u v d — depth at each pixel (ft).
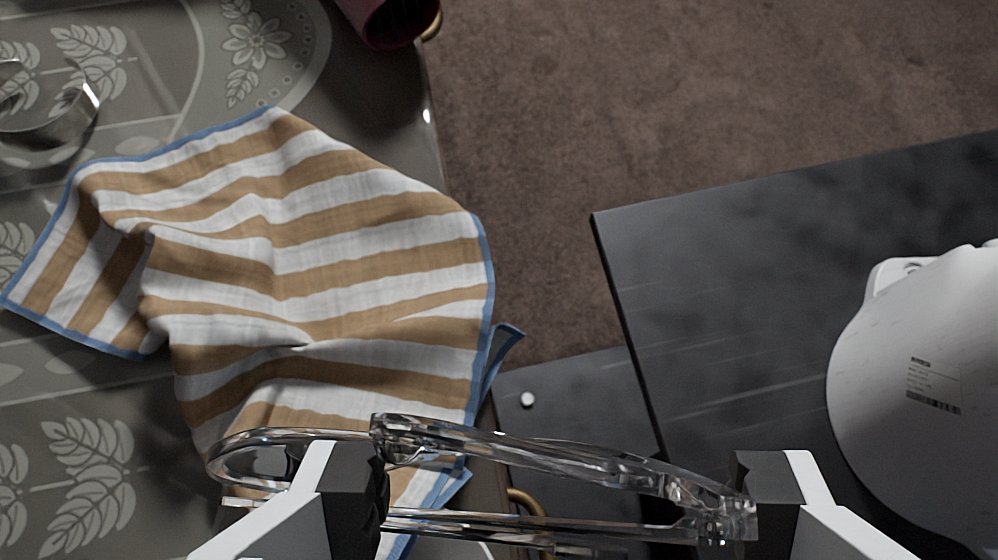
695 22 4.453
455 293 1.234
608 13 4.468
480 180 4.062
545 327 3.769
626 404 3.596
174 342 1.061
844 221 1.566
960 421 1.121
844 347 1.437
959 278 1.209
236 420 1.131
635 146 4.149
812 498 0.433
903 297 1.343
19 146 1.328
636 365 1.459
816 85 4.307
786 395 1.434
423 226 1.280
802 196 1.586
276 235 1.290
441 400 1.161
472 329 1.162
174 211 1.284
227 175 1.316
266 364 1.201
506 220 3.978
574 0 4.499
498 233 3.951
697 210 1.571
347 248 1.281
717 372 1.448
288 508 0.438
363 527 0.466
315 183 1.291
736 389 1.437
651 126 4.196
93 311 1.233
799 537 0.435
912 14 4.500
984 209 1.581
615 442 3.532
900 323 1.303
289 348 1.163
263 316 1.144
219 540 0.413
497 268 3.880
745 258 1.534
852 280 1.520
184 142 1.345
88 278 1.256
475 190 4.039
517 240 3.938
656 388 1.435
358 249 1.282
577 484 3.462
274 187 1.323
